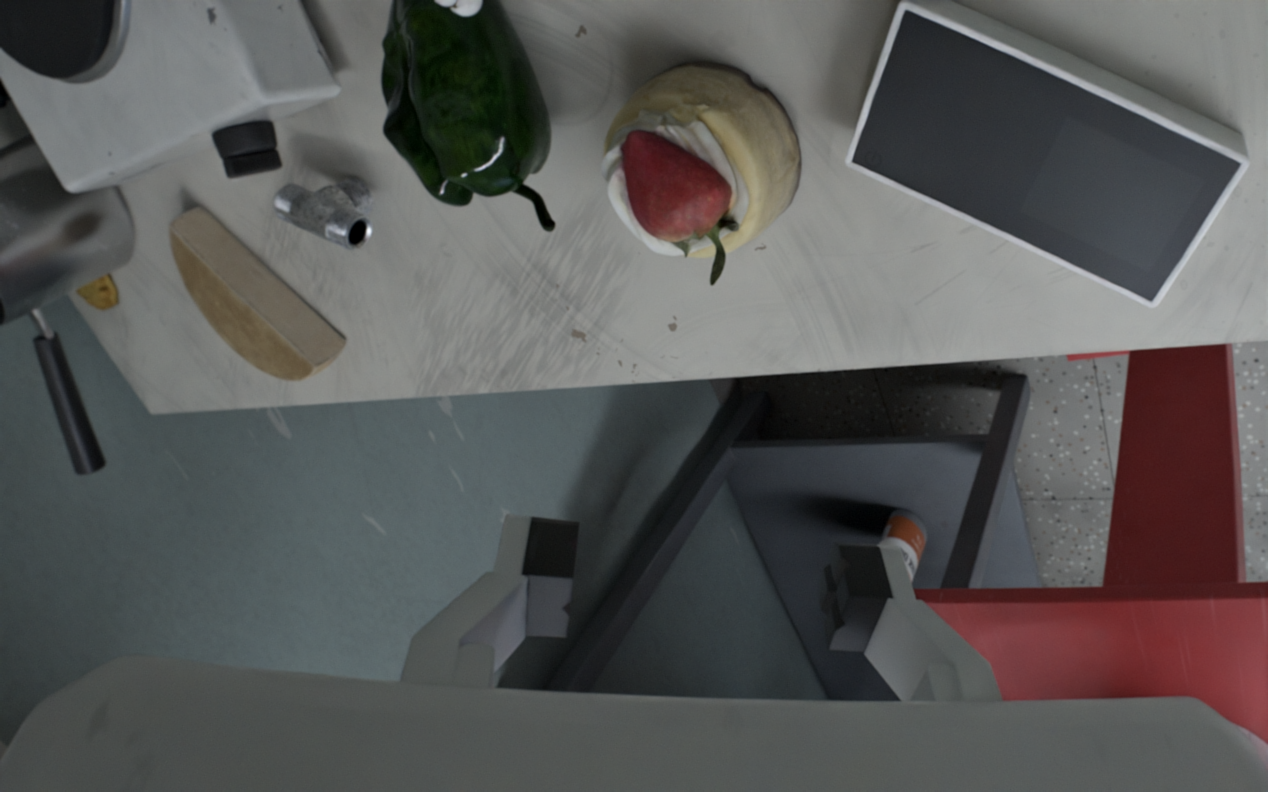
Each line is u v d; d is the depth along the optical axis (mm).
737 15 336
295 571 852
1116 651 491
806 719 133
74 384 561
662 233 323
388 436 977
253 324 516
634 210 327
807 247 387
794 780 123
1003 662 528
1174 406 786
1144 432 769
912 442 1405
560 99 384
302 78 383
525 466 1176
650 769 118
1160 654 481
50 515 639
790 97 349
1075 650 501
